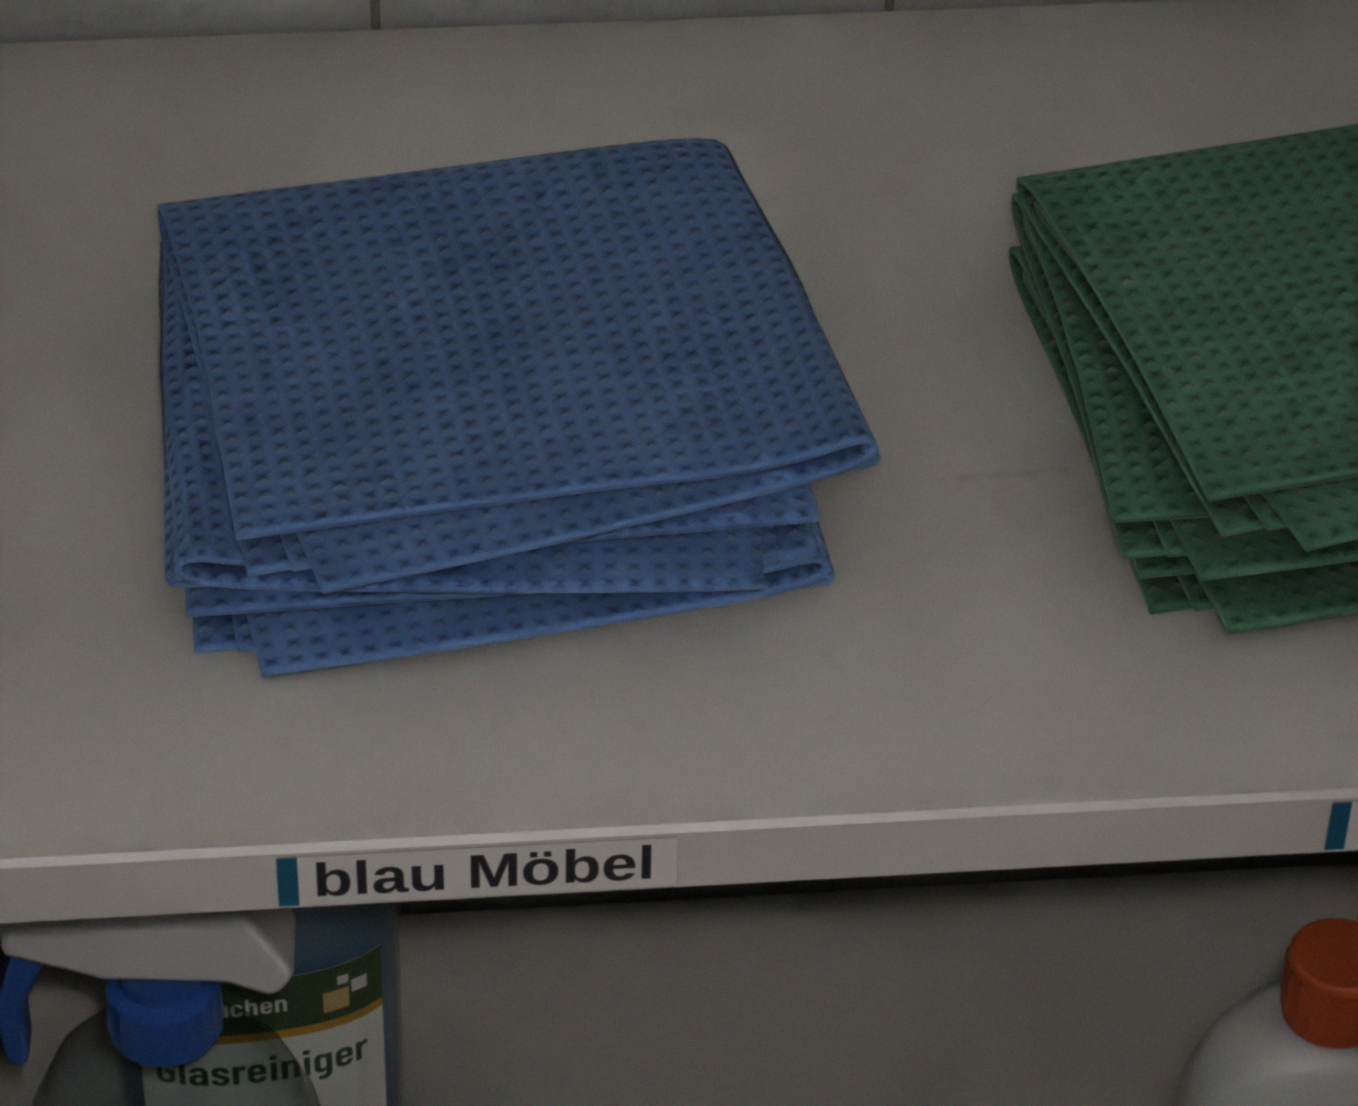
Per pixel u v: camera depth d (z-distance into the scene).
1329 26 1.131
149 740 0.893
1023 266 1.025
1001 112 1.095
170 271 0.996
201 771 0.886
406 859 0.872
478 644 0.914
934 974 1.336
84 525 0.951
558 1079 1.297
